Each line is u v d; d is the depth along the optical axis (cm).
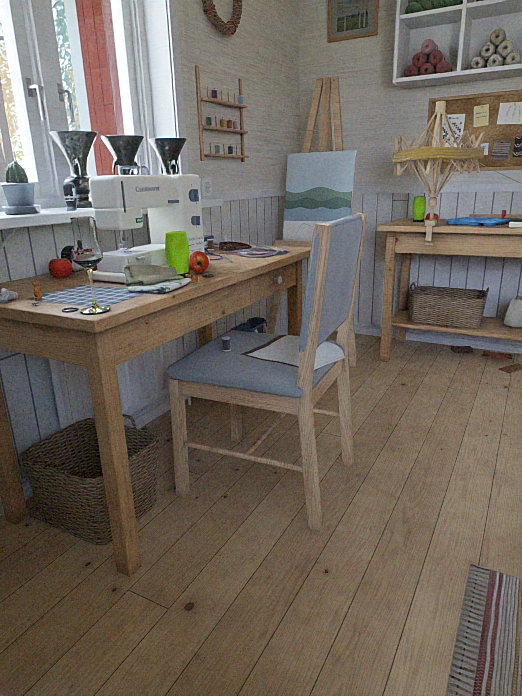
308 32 301.3
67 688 106.5
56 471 142.9
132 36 206.9
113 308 116.3
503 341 298.7
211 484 176.7
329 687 105.2
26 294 133.9
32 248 161.7
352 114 303.0
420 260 309.0
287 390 139.3
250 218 281.5
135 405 203.8
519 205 274.9
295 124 315.3
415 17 252.6
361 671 108.4
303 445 144.1
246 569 137.7
